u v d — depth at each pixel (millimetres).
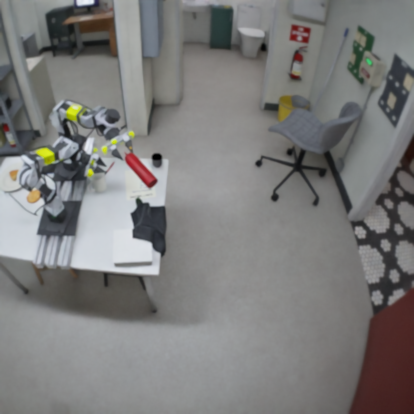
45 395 1287
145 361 1516
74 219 1317
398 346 999
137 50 2292
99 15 4067
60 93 3691
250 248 2064
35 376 1373
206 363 1500
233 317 1708
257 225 2202
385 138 1651
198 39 4798
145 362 1512
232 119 3162
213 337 1620
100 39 4861
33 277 1892
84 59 4483
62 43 4626
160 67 3021
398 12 1173
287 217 2243
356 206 2066
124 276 1931
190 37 4780
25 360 1443
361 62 1846
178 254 2050
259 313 1713
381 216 2183
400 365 865
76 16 4132
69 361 1484
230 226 2205
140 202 1396
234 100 3444
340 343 1471
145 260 1170
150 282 1384
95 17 3990
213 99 3453
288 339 1561
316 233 2119
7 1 1860
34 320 1660
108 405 1293
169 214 2295
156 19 2118
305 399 1236
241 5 4185
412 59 1179
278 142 2892
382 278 1759
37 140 2988
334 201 2336
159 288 1870
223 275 1925
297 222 2204
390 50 1416
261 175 2570
